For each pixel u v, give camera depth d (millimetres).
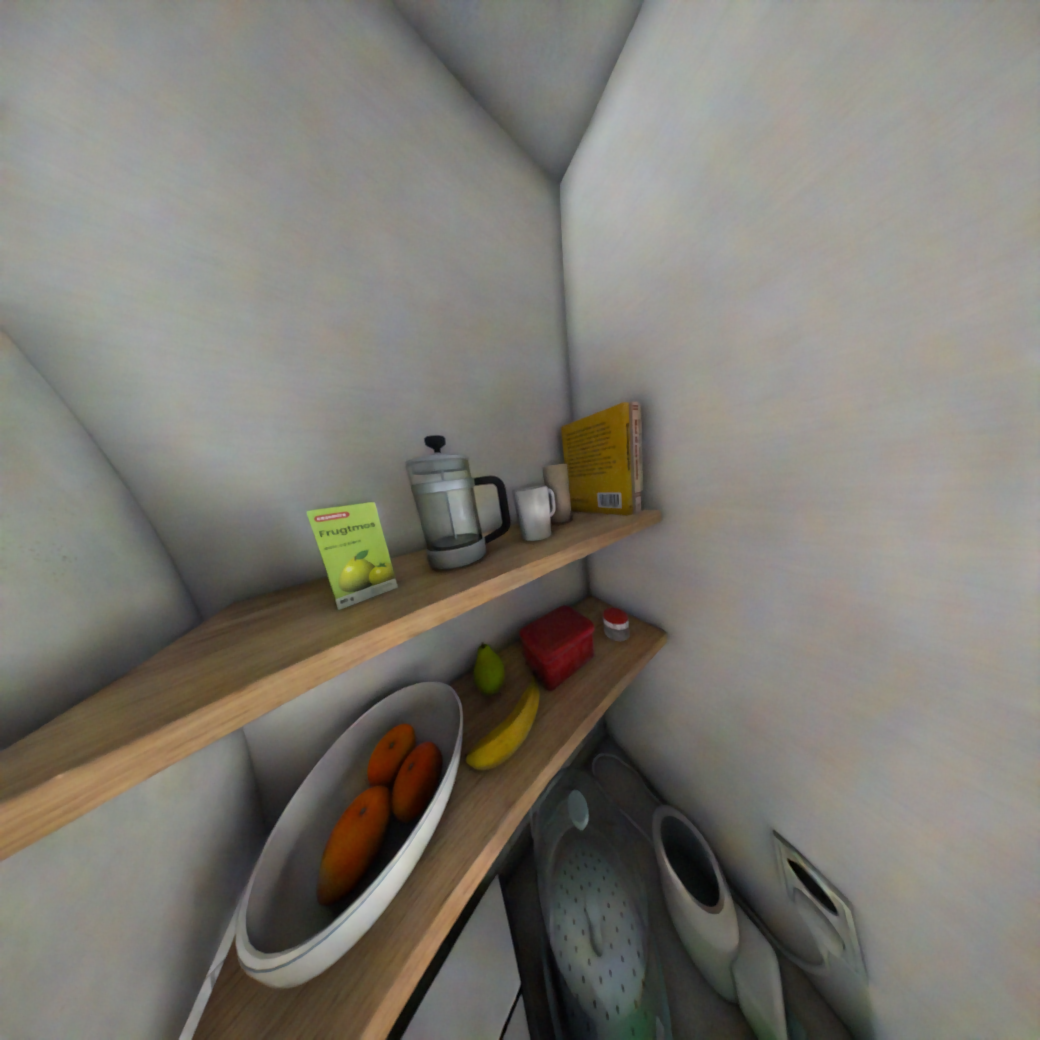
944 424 289
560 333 624
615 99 480
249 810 359
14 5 283
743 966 521
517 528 531
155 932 268
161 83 311
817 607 378
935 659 328
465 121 467
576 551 365
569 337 633
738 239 372
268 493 344
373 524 273
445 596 253
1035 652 294
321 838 332
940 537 303
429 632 485
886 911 439
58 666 221
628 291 494
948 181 281
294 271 351
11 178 275
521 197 535
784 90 343
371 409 400
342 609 261
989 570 293
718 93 383
